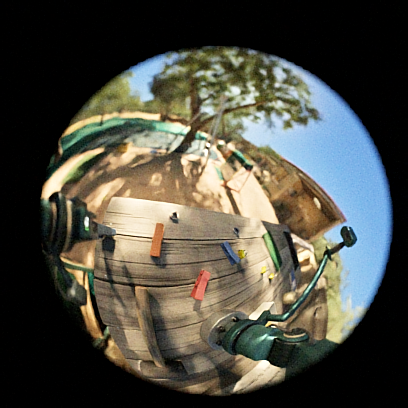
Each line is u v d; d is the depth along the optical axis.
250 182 4.194
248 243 0.395
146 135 1.915
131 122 2.038
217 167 2.926
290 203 4.710
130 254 0.147
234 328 0.098
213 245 0.297
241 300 0.231
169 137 2.674
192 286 0.195
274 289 0.335
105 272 0.078
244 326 0.098
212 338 0.088
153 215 0.233
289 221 4.497
